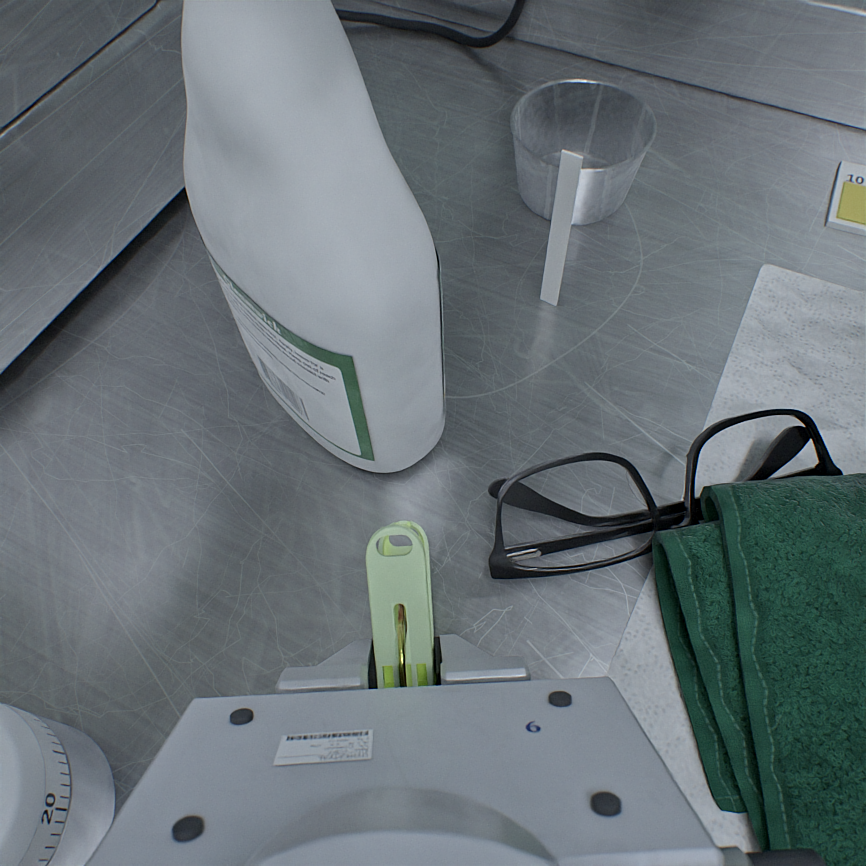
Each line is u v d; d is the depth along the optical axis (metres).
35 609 0.277
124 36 0.309
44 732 0.213
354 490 0.300
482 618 0.271
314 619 0.272
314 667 0.212
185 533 0.292
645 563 0.280
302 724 0.178
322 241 0.198
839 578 0.236
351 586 0.278
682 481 0.297
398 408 0.257
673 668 0.259
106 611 0.276
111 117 0.317
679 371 0.326
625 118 0.373
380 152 0.196
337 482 0.302
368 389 0.243
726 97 0.424
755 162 0.395
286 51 0.171
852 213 0.366
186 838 0.135
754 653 0.235
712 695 0.241
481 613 0.272
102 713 0.257
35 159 0.292
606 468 0.302
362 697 0.191
